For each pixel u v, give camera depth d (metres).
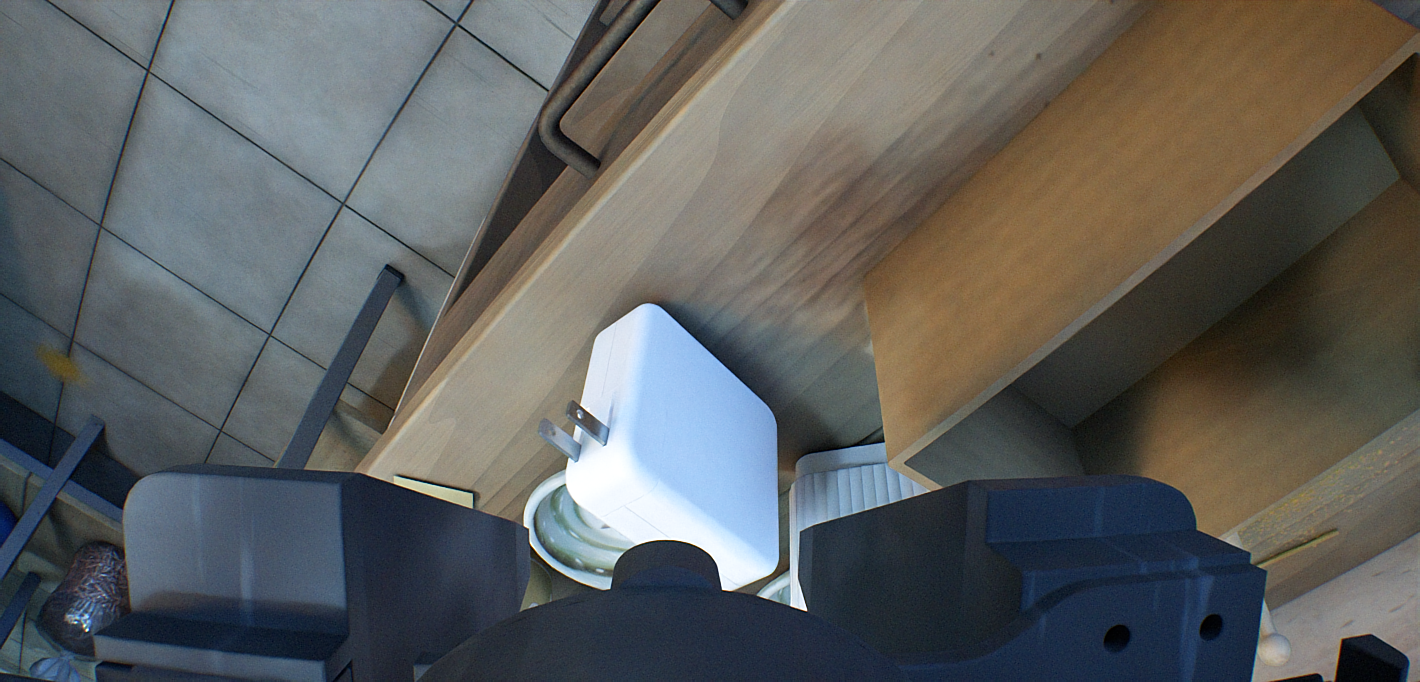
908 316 0.254
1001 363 0.207
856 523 0.129
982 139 0.254
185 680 0.075
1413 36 0.137
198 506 0.082
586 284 0.299
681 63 0.352
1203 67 0.190
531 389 0.335
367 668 0.089
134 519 0.082
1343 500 0.368
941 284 0.247
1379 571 0.399
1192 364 0.291
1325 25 0.160
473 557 0.125
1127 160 0.201
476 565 0.126
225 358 1.556
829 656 0.056
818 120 0.253
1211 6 0.197
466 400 0.342
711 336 0.312
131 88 1.162
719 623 0.056
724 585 0.276
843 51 0.238
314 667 0.076
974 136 0.253
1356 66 0.148
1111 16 0.224
